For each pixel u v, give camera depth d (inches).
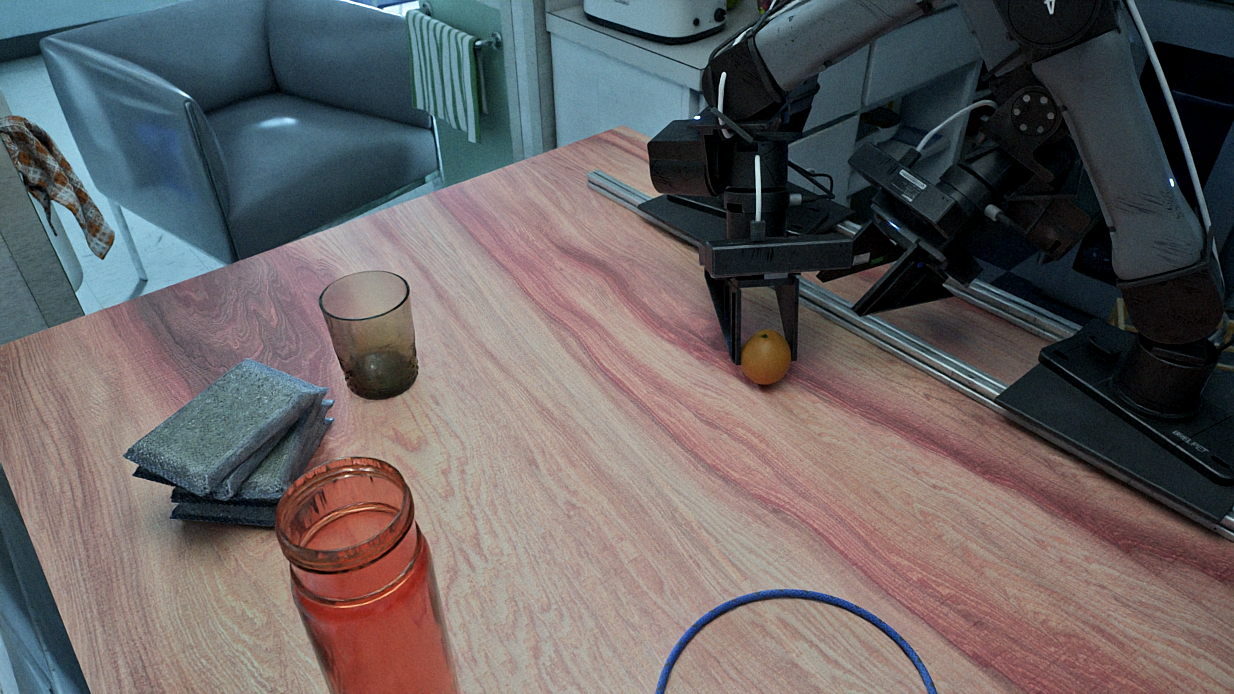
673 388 32.35
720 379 32.74
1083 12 22.89
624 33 63.30
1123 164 25.05
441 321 35.93
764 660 23.28
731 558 26.01
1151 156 24.73
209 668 23.25
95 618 24.54
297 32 95.04
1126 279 26.71
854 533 26.73
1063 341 32.07
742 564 25.83
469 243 40.98
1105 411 29.55
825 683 22.72
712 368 33.28
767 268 29.18
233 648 23.73
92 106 83.95
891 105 89.41
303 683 22.87
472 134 79.01
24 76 158.03
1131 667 23.00
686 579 25.41
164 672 23.16
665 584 25.28
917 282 31.25
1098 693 22.42
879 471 28.83
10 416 31.46
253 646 23.77
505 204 44.05
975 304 36.35
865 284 37.84
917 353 32.78
